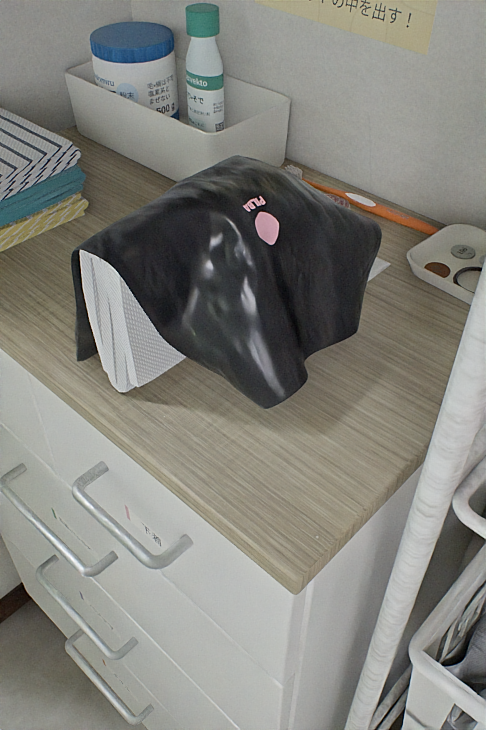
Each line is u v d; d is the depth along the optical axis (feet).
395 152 2.219
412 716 1.754
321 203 1.612
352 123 2.280
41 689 3.828
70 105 2.760
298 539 1.348
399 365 1.718
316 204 1.598
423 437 1.542
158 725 3.228
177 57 2.643
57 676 3.880
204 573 1.679
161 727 3.199
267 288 1.473
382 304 1.901
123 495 1.815
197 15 2.234
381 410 1.604
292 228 1.553
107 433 1.598
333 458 1.498
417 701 1.674
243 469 1.476
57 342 1.783
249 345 1.475
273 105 2.415
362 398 1.633
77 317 1.564
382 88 2.133
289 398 1.633
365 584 1.794
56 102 2.707
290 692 1.800
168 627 2.183
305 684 1.844
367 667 1.615
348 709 2.677
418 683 1.607
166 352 1.606
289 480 1.454
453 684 1.461
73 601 3.136
